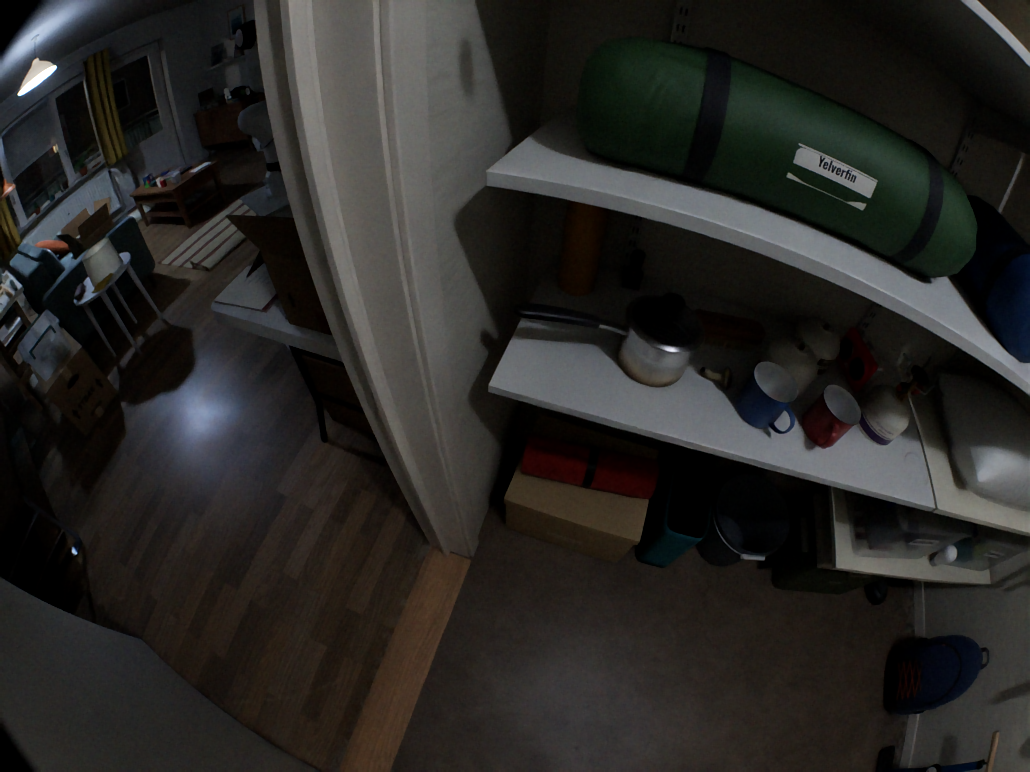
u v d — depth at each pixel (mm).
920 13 147
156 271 2107
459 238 505
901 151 263
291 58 205
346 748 781
